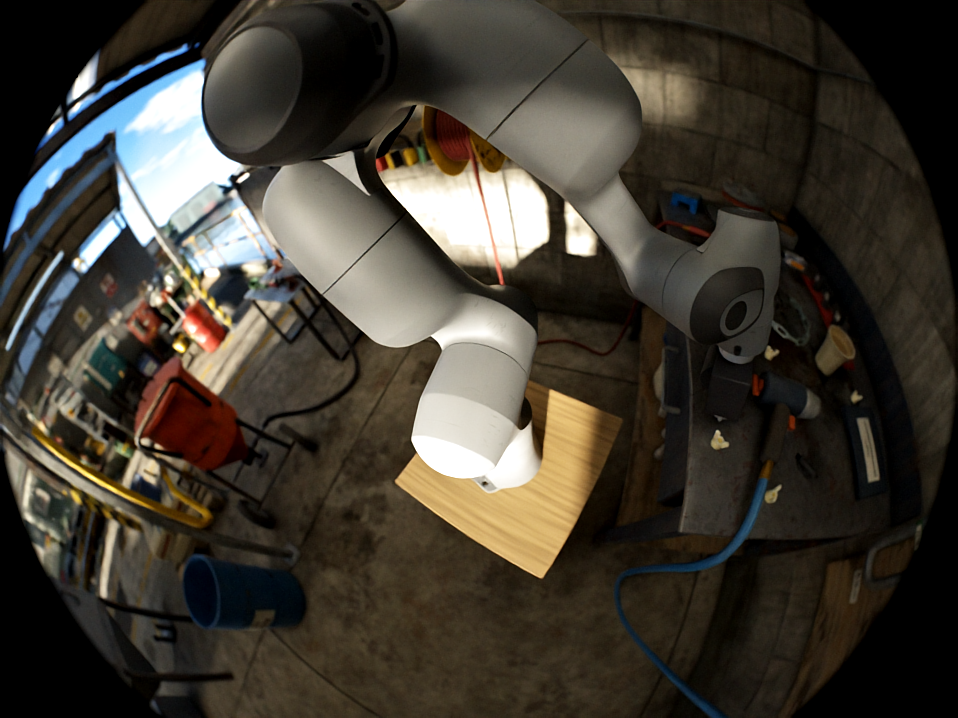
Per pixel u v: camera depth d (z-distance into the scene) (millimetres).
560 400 662
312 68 72
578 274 1503
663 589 758
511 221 1403
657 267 265
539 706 535
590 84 105
